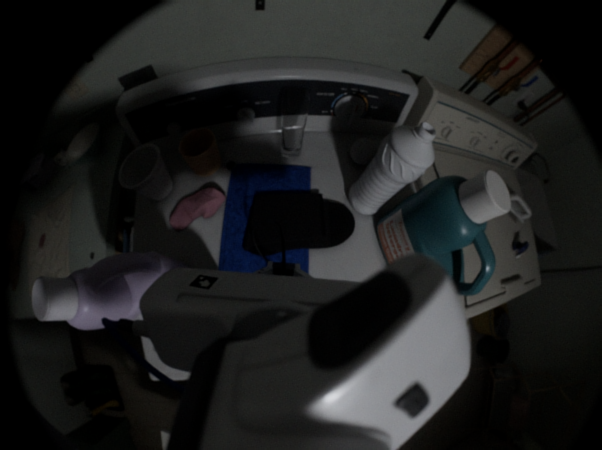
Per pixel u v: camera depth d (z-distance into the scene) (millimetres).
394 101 389
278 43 334
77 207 342
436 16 215
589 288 608
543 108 370
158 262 272
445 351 52
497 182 194
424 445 1397
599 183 417
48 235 311
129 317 248
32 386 432
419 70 426
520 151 511
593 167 424
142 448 1016
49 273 308
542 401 859
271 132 444
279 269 202
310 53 381
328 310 62
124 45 172
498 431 1276
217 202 397
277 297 140
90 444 580
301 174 445
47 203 311
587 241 598
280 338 62
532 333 1099
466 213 235
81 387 882
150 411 1083
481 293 507
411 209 319
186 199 389
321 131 469
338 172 465
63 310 126
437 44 309
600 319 512
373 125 466
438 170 518
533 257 593
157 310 94
